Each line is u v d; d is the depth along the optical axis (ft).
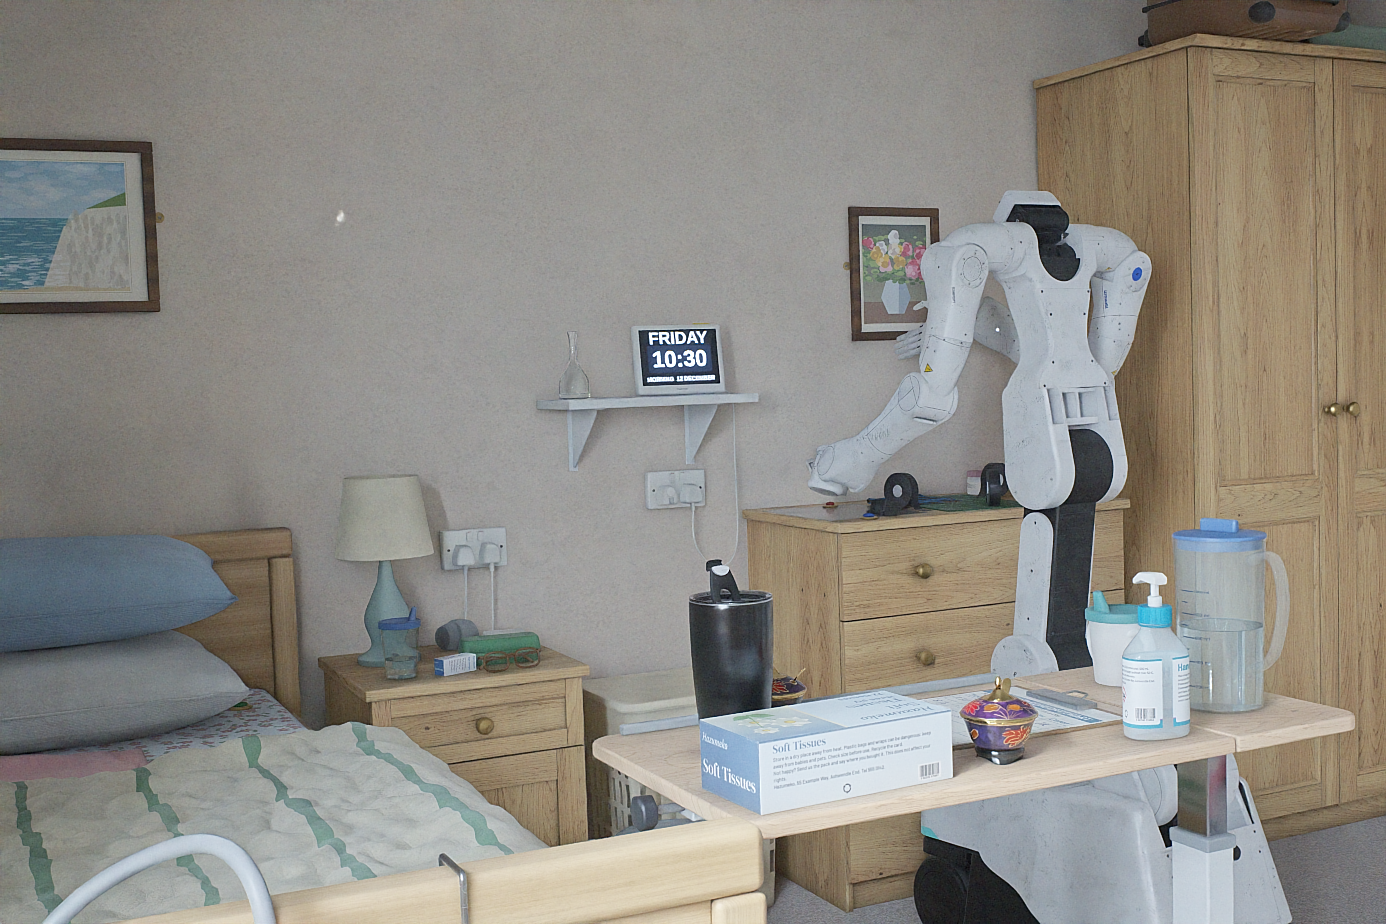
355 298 10.818
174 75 10.234
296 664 10.480
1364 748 12.664
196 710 8.729
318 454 10.749
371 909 3.909
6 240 9.807
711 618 5.358
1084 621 10.404
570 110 11.456
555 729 10.046
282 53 10.534
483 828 6.008
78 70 9.975
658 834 4.341
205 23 10.306
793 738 4.773
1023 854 9.626
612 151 11.615
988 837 9.858
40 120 9.888
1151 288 12.082
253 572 10.369
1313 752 12.409
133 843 6.046
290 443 10.662
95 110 10.030
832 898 11.258
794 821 4.704
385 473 10.959
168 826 6.302
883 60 12.616
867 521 10.913
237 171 10.436
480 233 11.194
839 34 12.427
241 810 6.514
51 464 9.997
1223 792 6.229
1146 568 12.310
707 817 4.874
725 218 12.047
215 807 6.623
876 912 11.077
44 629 8.438
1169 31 11.899
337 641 10.857
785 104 12.238
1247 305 11.909
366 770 7.005
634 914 4.251
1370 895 11.042
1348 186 12.298
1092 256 10.333
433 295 11.060
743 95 12.074
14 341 9.874
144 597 8.612
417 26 10.932
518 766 9.921
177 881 5.528
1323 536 12.325
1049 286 10.104
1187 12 11.716
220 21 10.348
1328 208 12.211
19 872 5.735
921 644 11.194
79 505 10.081
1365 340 12.483
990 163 13.116
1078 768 5.177
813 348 12.435
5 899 5.370
